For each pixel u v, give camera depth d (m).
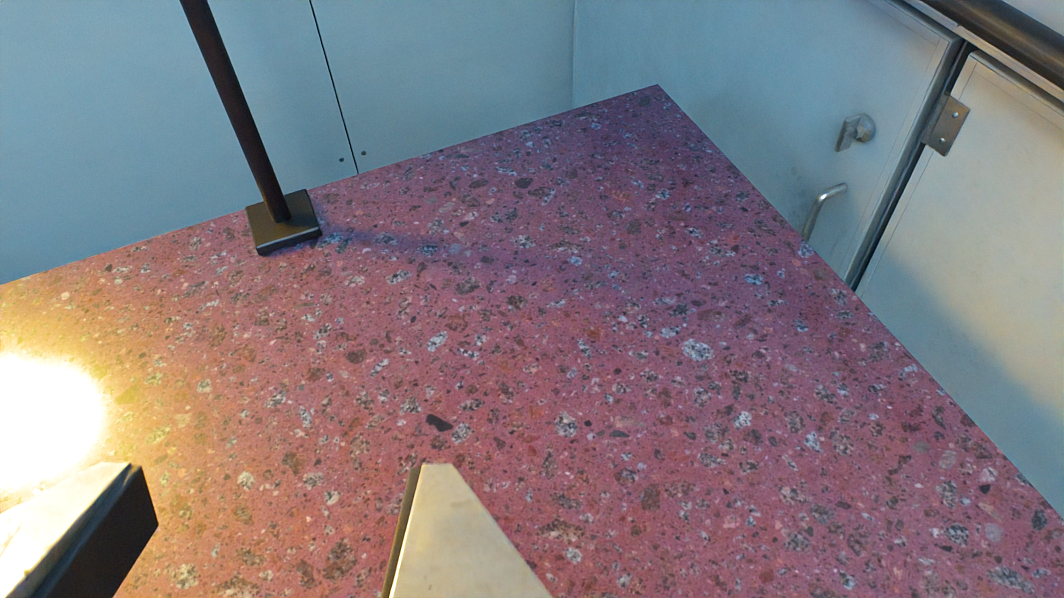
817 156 0.808
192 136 1.158
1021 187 0.594
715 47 0.907
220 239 0.686
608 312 0.611
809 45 0.758
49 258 1.200
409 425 0.553
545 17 1.283
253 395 0.576
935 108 0.666
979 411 0.723
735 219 0.672
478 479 0.523
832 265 0.852
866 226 0.777
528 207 0.694
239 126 0.592
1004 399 0.688
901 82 0.667
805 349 0.579
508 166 0.731
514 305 0.621
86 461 0.546
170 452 0.548
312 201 0.713
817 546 0.482
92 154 1.108
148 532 0.119
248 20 1.068
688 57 0.969
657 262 0.643
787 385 0.560
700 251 0.649
